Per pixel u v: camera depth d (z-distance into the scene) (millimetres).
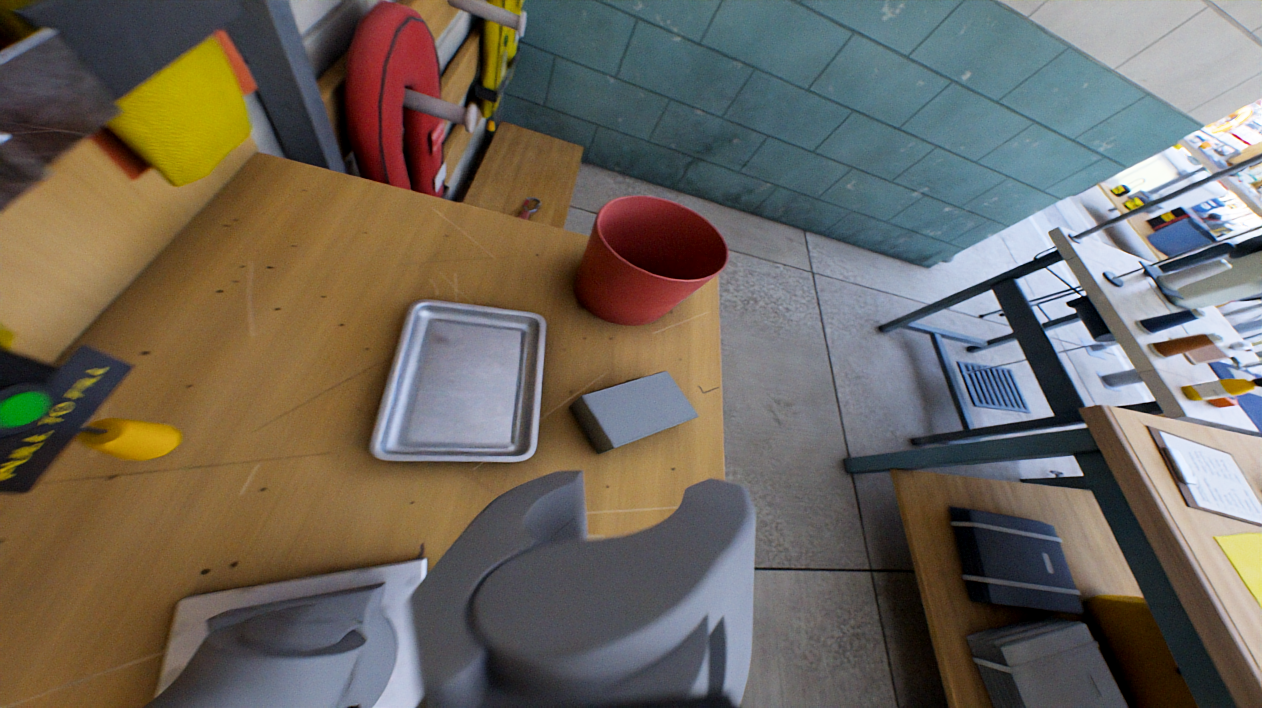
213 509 299
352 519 323
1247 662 684
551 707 80
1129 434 909
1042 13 1309
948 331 2122
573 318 486
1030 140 1729
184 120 218
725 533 123
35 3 145
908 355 2086
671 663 89
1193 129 1648
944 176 1925
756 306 1874
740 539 121
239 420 329
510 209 1497
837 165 1896
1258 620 745
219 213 404
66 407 160
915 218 2192
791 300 1981
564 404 430
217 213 403
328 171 469
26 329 283
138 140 207
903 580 1441
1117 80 1487
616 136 1810
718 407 495
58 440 160
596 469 408
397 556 322
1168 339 1265
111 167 307
